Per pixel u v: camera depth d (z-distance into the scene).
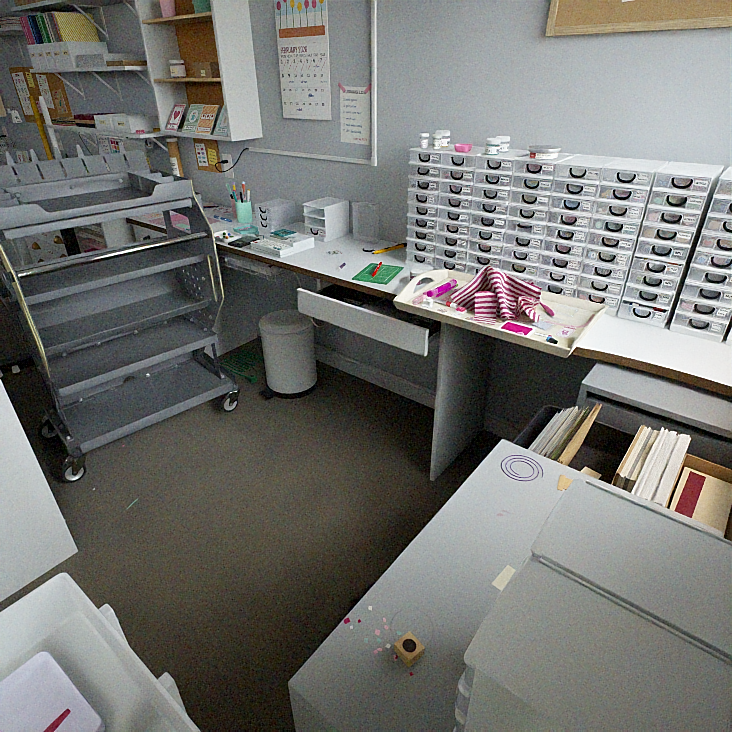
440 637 0.667
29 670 0.653
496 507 0.860
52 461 2.067
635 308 1.390
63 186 1.894
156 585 1.559
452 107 1.715
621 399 1.181
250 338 2.949
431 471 1.911
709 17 1.214
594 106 1.451
